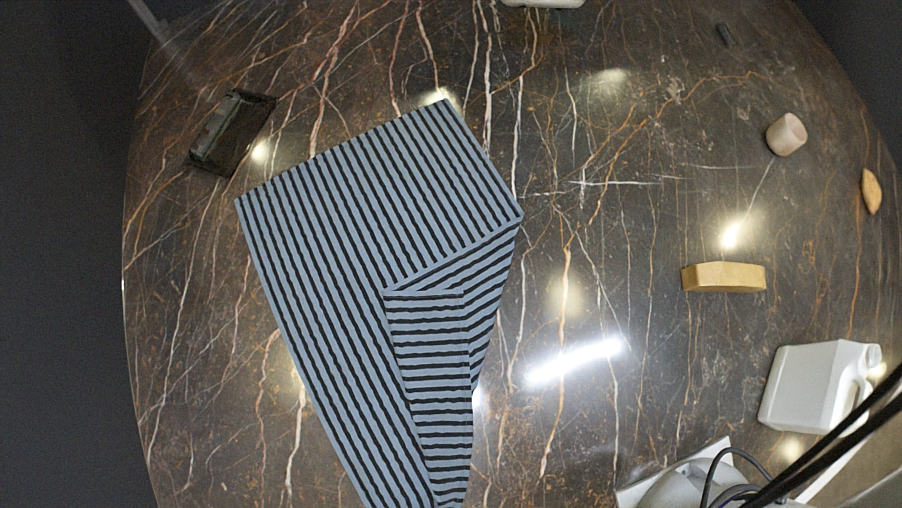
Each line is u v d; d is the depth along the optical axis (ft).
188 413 1.413
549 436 1.398
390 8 1.989
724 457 1.307
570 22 1.963
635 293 1.543
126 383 1.403
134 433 1.338
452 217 1.631
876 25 1.458
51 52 1.050
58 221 1.157
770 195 1.674
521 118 1.767
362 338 1.502
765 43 2.032
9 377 0.737
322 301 1.541
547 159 1.708
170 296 1.550
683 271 1.544
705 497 0.706
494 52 1.883
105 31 1.480
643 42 1.938
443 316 1.517
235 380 1.457
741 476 1.130
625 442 1.380
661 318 1.512
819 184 1.704
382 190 1.666
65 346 1.077
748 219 1.634
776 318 1.495
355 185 1.674
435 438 1.366
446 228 1.618
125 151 1.730
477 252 1.584
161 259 1.597
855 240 1.605
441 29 1.933
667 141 1.745
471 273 1.563
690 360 1.460
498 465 1.372
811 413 1.025
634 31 1.962
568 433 1.399
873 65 1.684
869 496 0.176
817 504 3.404
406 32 1.929
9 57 0.778
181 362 1.472
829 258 1.574
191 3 2.013
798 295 1.523
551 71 1.851
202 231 1.631
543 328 1.511
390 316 1.476
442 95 1.804
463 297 1.534
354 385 1.454
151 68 1.947
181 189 1.693
